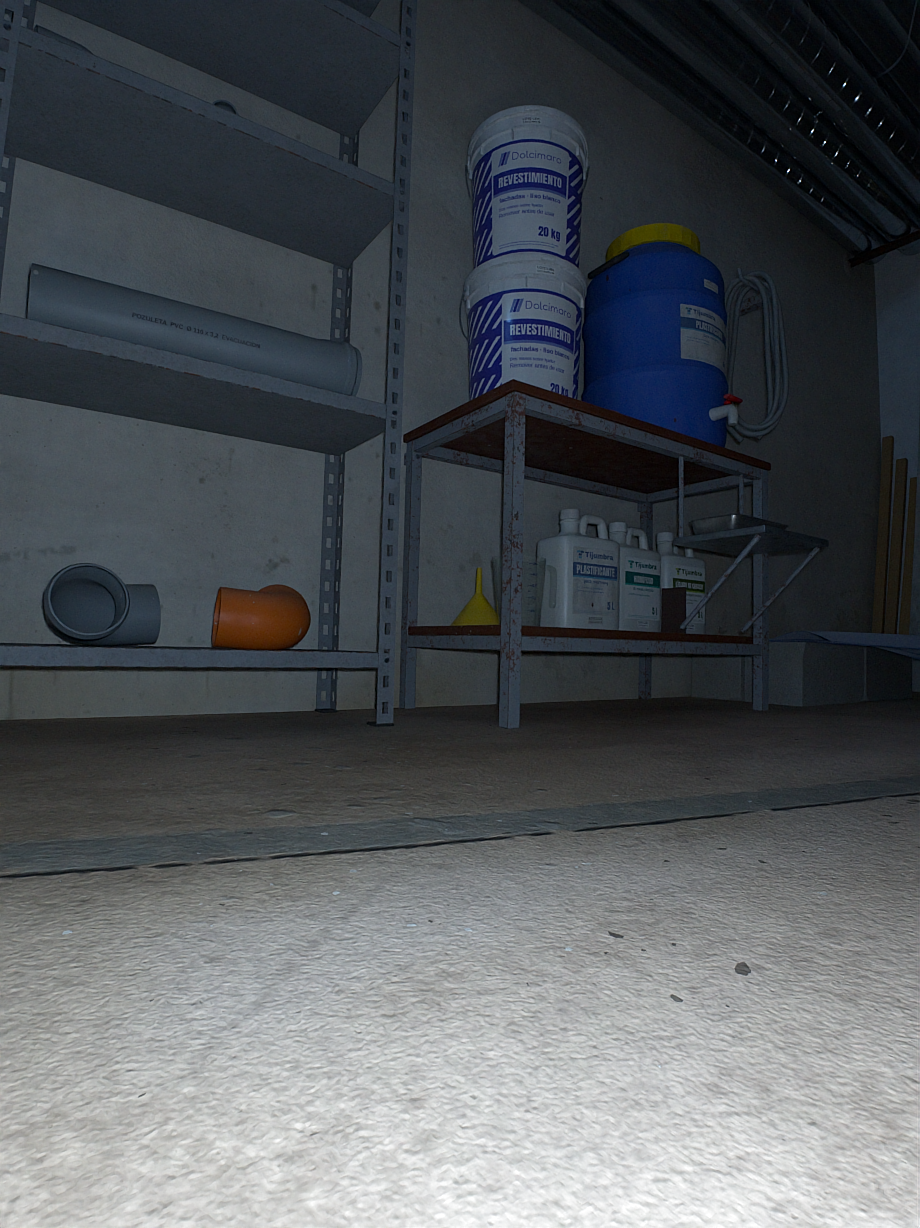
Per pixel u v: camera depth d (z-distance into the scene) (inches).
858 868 18.35
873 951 13.10
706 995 11.42
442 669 66.59
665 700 80.69
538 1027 10.38
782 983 11.83
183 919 14.07
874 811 25.14
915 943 13.45
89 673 48.82
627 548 65.67
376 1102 8.51
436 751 37.98
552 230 58.85
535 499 74.22
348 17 48.76
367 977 11.87
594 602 60.56
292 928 13.85
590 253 80.59
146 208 51.76
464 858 18.87
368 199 51.00
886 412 124.34
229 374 43.20
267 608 46.37
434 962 12.53
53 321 38.20
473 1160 7.53
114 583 42.62
